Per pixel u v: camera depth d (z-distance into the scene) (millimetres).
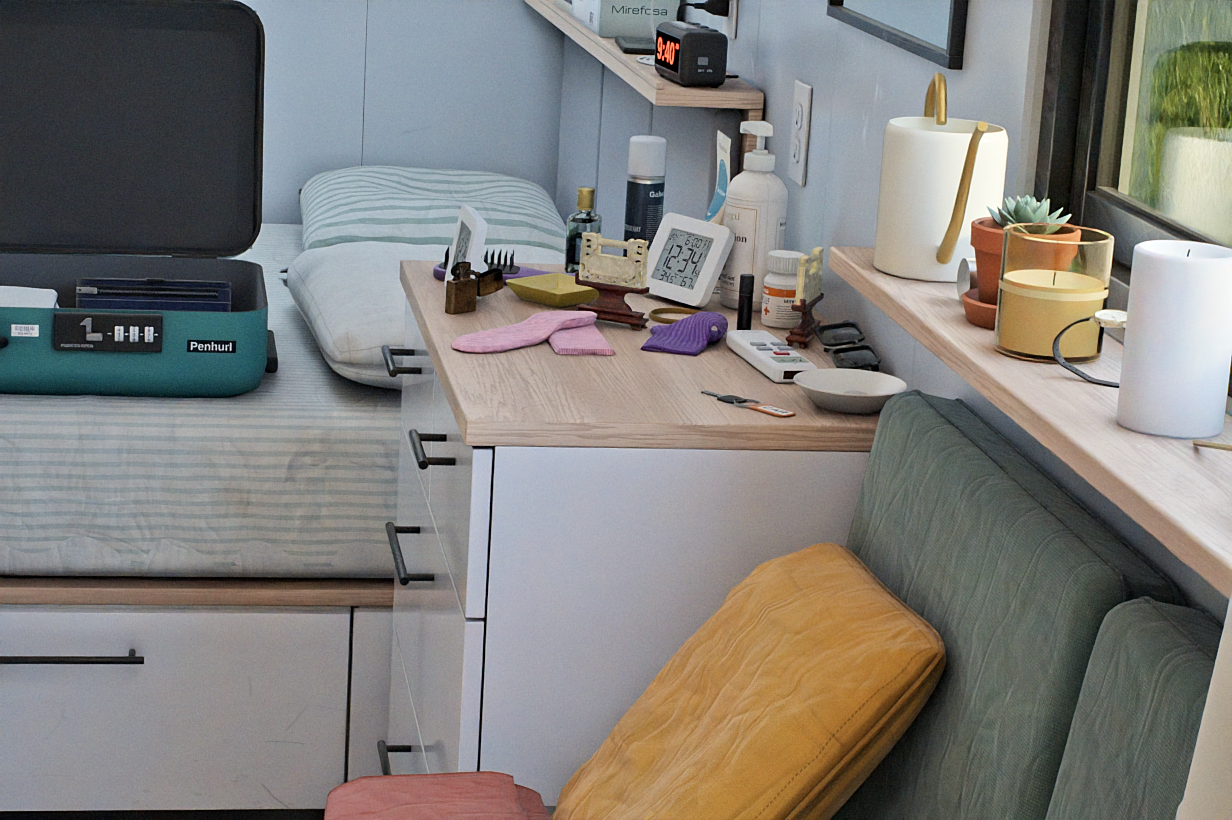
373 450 3298
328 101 4562
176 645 3298
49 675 3282
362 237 3999
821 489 2487
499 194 4289
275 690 3333
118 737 3316
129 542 3277
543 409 2469
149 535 3281
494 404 2477
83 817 3416
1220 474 1657
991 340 2010
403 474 3138
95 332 3252
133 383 3292
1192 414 1735
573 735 2508
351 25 4536
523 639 2477
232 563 3310
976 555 2089
